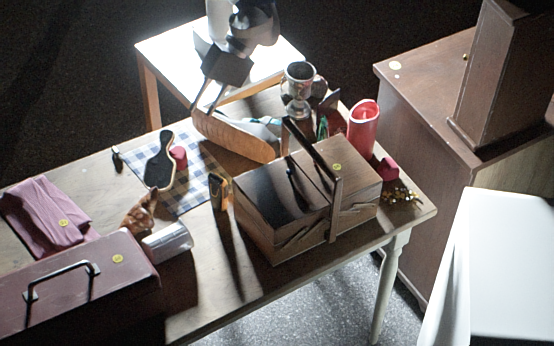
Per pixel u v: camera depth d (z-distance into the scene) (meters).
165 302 2.020
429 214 2.341
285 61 2.617
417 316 3.055
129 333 1.957
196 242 2.128
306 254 2.178
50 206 2.067
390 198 2.325
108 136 3.200
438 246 2.707
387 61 2.495
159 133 2.196
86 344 1.905
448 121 2.393
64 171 2.160
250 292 2.084
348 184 2.136
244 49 2.076
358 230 2.254
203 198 2.202
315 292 3.020
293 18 3.764
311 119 2.432
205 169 2.253
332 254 2.195
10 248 2.010
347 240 2.229
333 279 3.065
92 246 1.887
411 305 3.075
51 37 3.409
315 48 3.689
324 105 2.385
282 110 2.428
